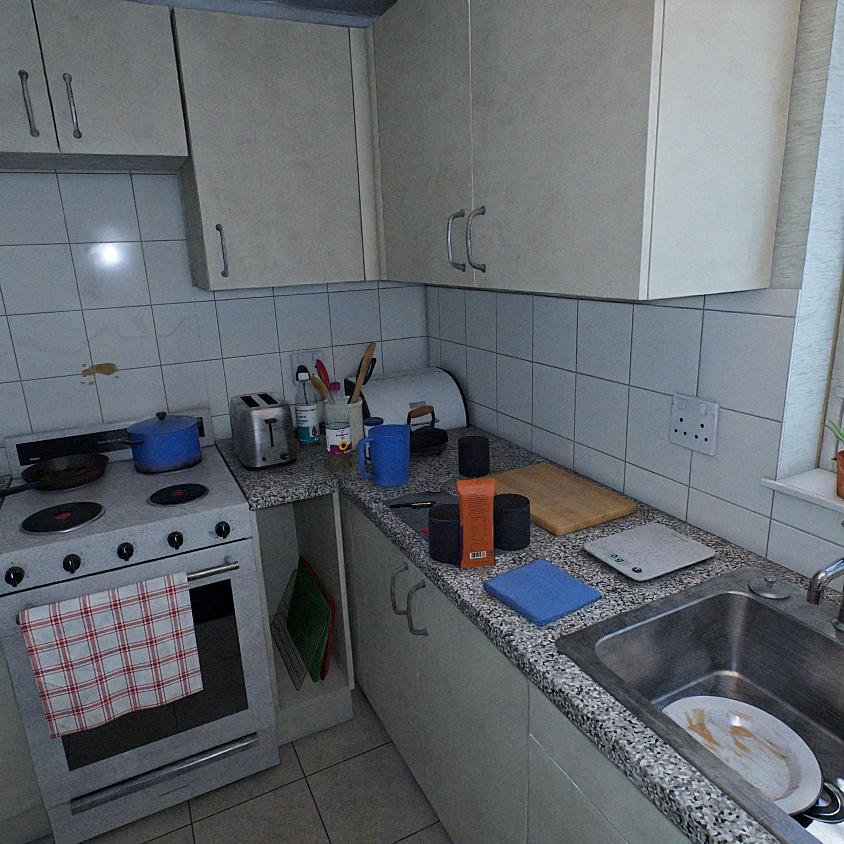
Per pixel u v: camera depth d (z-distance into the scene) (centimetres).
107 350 198.3
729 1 97.1
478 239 143.9
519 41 119.8
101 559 150.9
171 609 153.9
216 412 218.2
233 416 193.9
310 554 224.1
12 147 150.2
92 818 165.2
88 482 180.1
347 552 193.5
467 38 135.2
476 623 113.6
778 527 122.2
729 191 106.4
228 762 179.8
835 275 115.1
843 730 100.1
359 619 193.1
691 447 137.2
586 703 88.7
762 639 111.7
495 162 133.1
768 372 118.9
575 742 95.5
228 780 181.2
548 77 114.0
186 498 166.6
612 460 162.2
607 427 161.9
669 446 144.0
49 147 153.5
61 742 155.9
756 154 107.3
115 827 168.7
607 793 90.1
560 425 179.7
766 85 104.7
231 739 177.5
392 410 212.3
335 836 169.4
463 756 135.9
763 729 101.7
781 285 114.8
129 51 156.4
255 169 175.9
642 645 107.3
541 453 190.4
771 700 109.7
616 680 92.7
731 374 126.3
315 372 230.2
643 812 83.4
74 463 193.3
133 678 154.1
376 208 193.7
